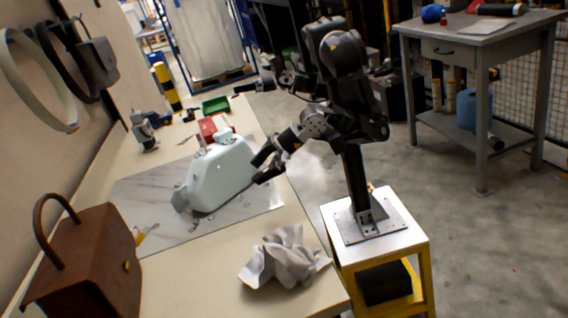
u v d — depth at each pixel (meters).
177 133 1.638
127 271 0.726
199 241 0.895
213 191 0.968
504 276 1.548
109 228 0.721
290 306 0.657
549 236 1.668
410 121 2.537
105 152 1.473
